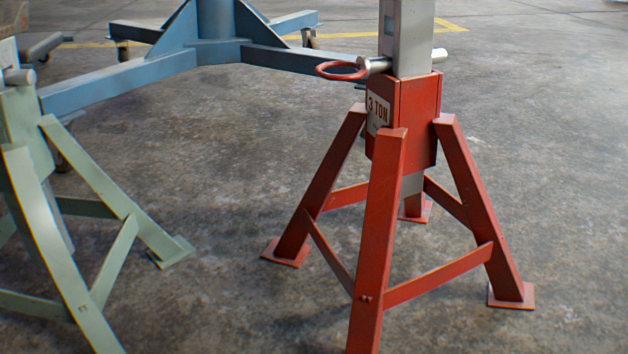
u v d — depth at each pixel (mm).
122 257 351
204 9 914
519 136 875
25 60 909
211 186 640
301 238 469
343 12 2437
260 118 933
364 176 710
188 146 769
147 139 775
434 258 502
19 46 939
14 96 279
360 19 2229
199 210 570
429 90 389
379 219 343
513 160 769
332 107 1022
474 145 836
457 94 1138
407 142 388
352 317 321
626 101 1068
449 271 373
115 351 253
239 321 372
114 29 1135
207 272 442
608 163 736
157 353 303
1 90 268
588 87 1194
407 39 374
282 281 446
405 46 374
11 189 274
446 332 375
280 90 1124
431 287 364
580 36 1945
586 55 1579
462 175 395
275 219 571
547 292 425
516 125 933
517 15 2522
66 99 581
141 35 1083
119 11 2277
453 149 392
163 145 760
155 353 303
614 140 834
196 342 331
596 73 1337
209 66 1304
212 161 722
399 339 366
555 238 529
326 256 400
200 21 921
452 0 3120
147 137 784
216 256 475
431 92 391
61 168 587
